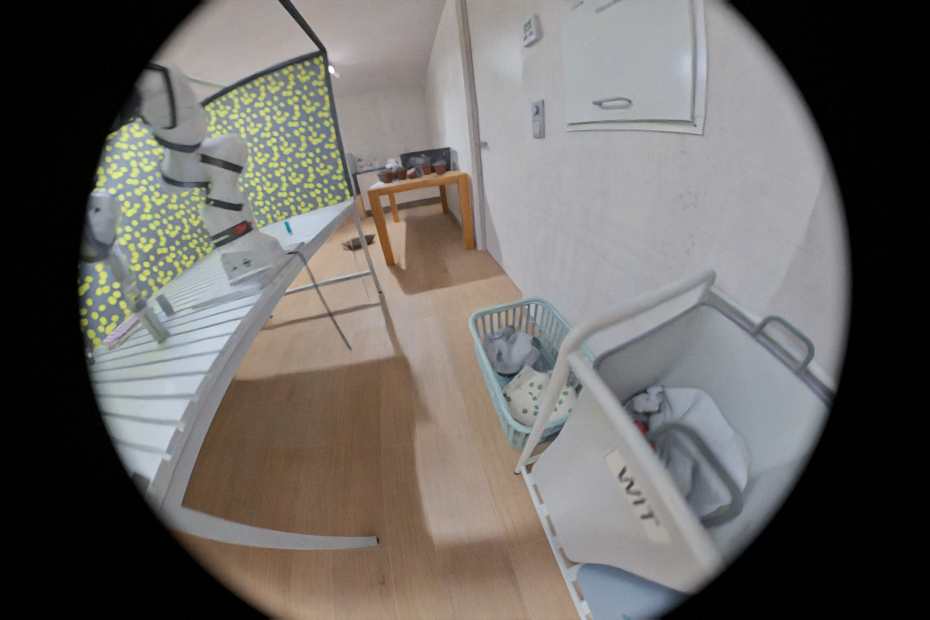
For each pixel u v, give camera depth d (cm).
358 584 31.0
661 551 9.2
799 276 13.0
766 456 12.6
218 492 43.6
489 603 28.0
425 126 392.0
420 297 164.7
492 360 87.0
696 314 29.7
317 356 120.2
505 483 61.9
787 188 12.5
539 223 97.0
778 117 9.8
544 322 112.7
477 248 224.4
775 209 15.3
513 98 97.2
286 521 44.1
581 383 85.2
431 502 57.7
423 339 128.4
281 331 141.7
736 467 14.3
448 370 108.5
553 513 38.6
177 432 12.1
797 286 13.4
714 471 7.4
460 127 181.7
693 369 31.9
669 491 9.2
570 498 31.4
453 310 148.6
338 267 227.1
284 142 102.1
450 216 340.9
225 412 79.7
